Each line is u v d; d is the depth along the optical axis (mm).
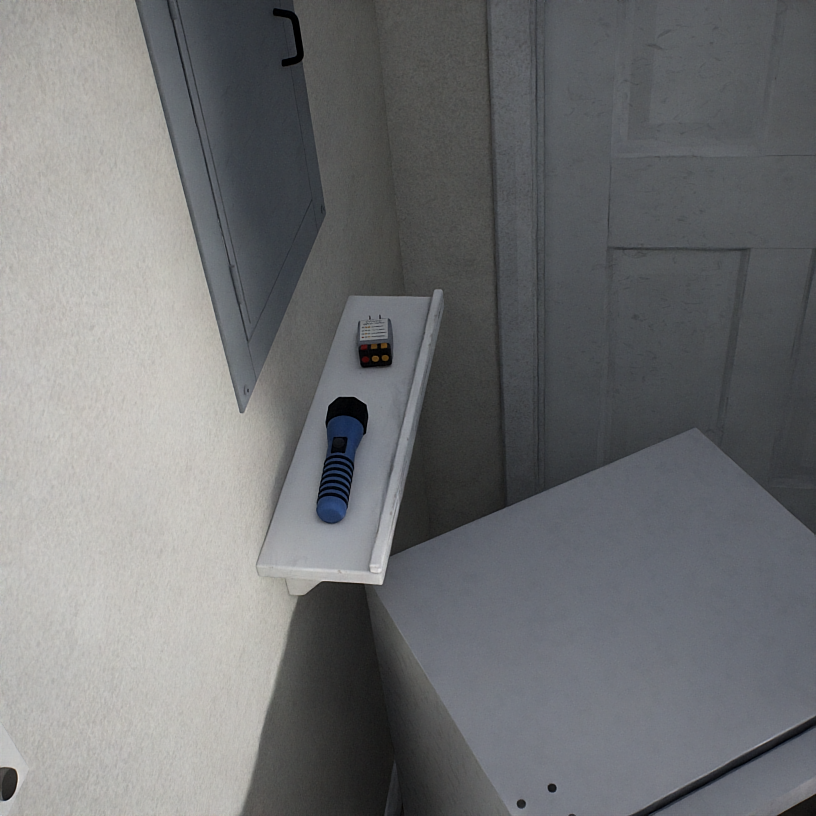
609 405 2039
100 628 711
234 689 993
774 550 1180
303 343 1187
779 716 1022
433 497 2149
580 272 1833
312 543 1057
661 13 1523
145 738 792
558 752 1014
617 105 1627
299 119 1125
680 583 1157
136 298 748
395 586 1190
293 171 1104
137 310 751
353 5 1365
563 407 2044
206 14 846
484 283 1779
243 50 936
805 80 1551
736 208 1705
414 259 1769
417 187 1677
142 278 757
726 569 1166
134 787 776
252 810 1063
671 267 1805
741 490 1255
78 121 656
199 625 896
